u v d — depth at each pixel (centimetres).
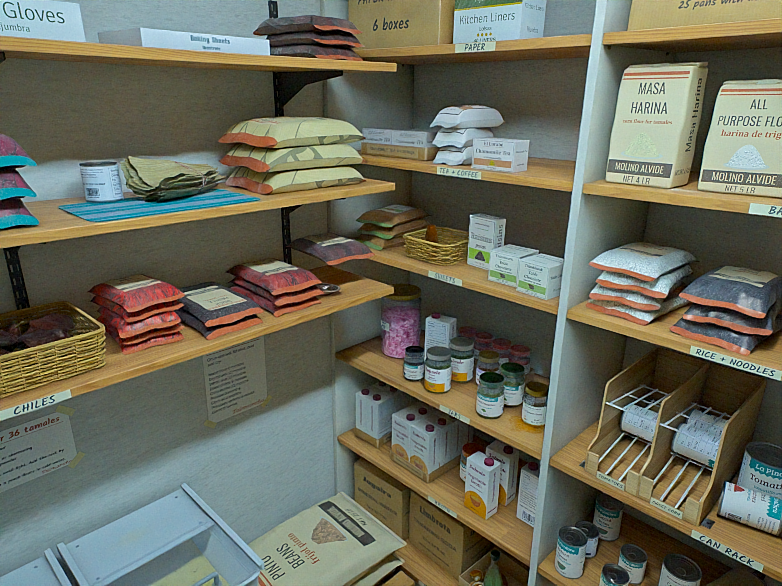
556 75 166.4
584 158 124.4
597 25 116.3
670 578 147.3
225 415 184.4
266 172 146.3
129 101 141.3
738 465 145.2
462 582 196.1
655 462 139.6
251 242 175.4
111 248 146.7
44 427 146.1
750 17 101.8
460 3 144.8
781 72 129.9
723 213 144.1
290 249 185.0
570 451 153.2
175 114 149.8
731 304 114.3
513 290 149.0
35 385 114.4
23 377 112.3
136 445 165.3
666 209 153.3
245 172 151.6
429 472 194.8
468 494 182.4
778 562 119.0
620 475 144.0
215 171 145.6
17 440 142.5
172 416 171.1
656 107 116.0
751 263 142.3
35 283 136.7
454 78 191.8
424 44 153.4
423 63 193.6
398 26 157.9
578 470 145.6
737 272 123.5
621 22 120.2
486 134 162.1
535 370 195.8
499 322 202.1
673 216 152.5
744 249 142.7
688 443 140.9
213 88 155.3
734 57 135.3
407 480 196.8
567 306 136.0
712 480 127.6
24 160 103.8
